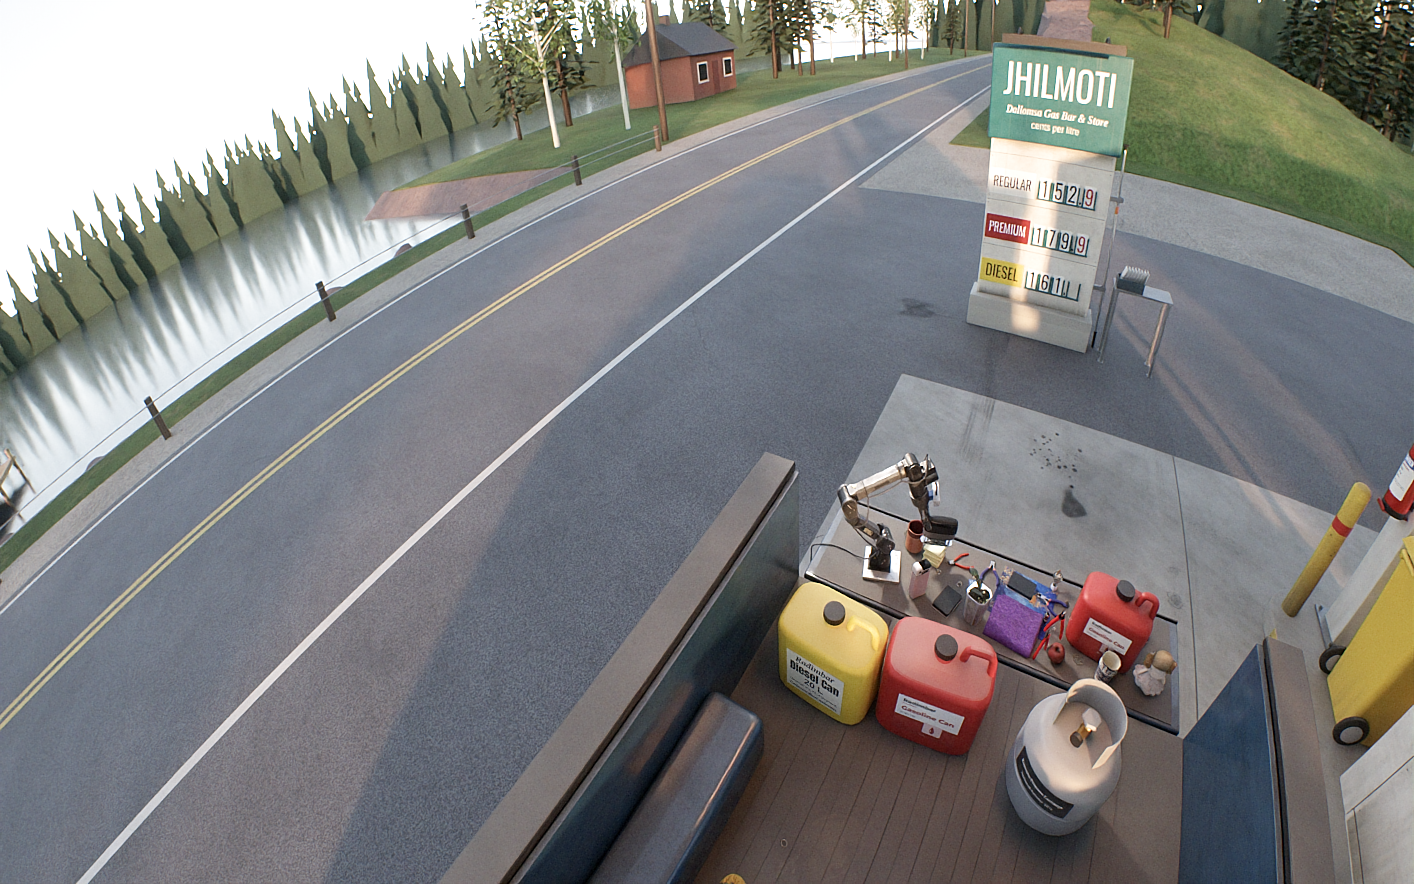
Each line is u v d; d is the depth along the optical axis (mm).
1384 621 1503
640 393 5185
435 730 2836
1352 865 1280
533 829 1113
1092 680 1199
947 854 1362
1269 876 736
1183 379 4216
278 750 2766
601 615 3325
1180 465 3432
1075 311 4679
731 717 1588
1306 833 719
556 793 1173
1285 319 4848
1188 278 5853
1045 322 4855
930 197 9053
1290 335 4569
